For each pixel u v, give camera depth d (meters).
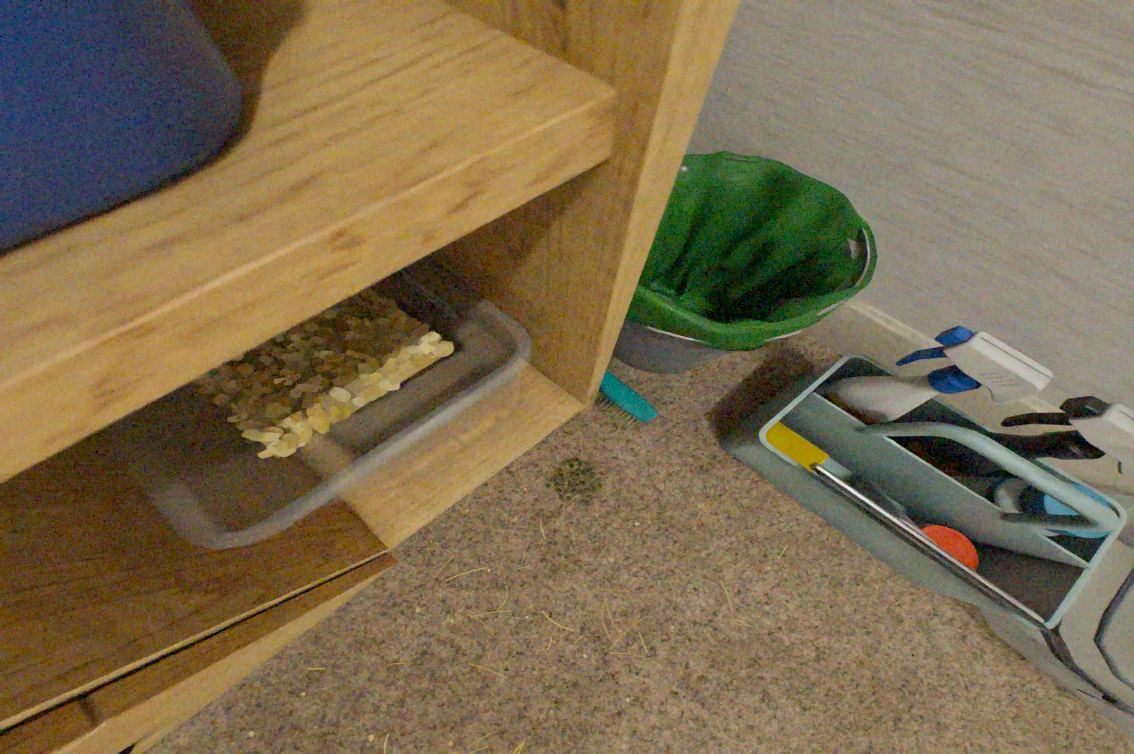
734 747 0.382
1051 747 0.385
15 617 0.141
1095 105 0.242
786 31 0.311
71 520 0.186
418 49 0.081
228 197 0.063
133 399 0.064
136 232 0.060
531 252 0.173
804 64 0.321
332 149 0.068
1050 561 0.369
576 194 0.114
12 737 0.123
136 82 0.051
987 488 0.399
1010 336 0.392
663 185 0.102
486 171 0.072
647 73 0.070
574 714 0.390
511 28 0.081
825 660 0.411
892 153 0.331
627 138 0.085
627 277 0.147
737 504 0.473
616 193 0.102
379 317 0.282
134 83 0.051
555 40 0.077
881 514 0.334
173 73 0.054
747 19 0.322
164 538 0.212
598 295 0.163
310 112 0.072
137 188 0.061
